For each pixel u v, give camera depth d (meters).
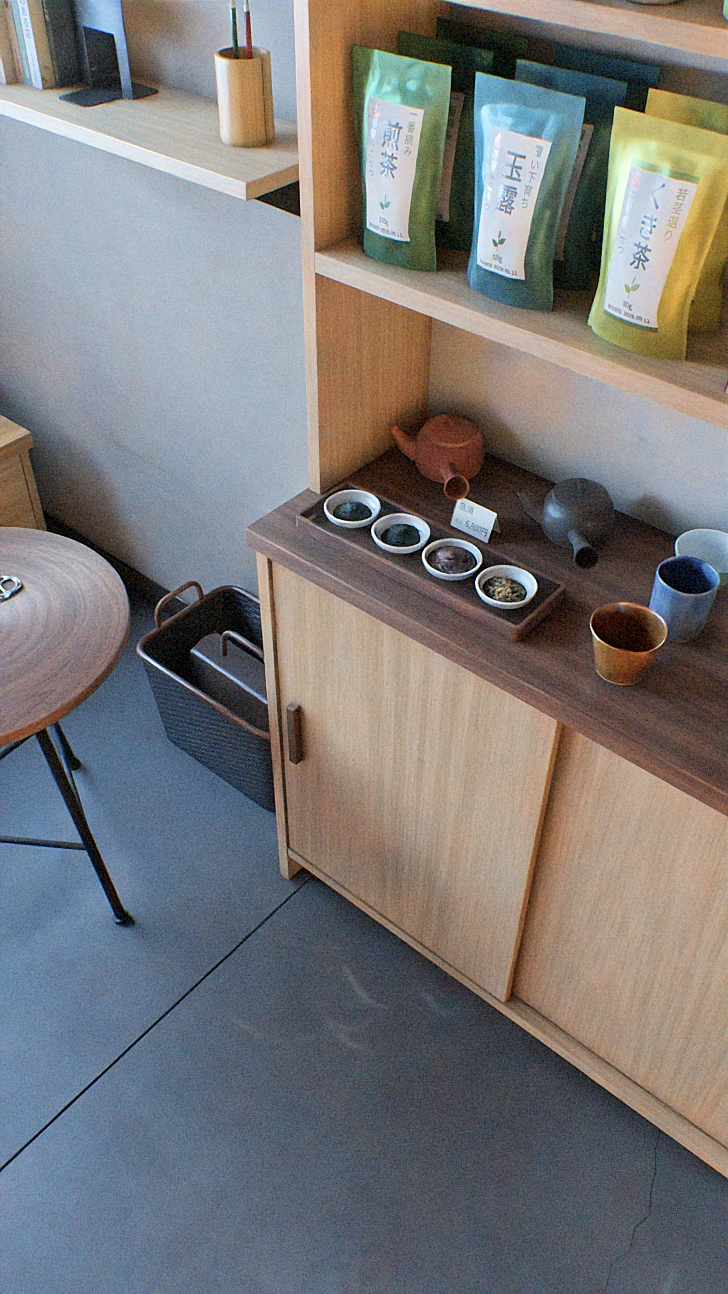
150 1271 1.439
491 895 1.492
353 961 1.781
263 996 1.733
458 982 1.755
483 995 1.651
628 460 1.367
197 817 1.995
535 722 1.234
